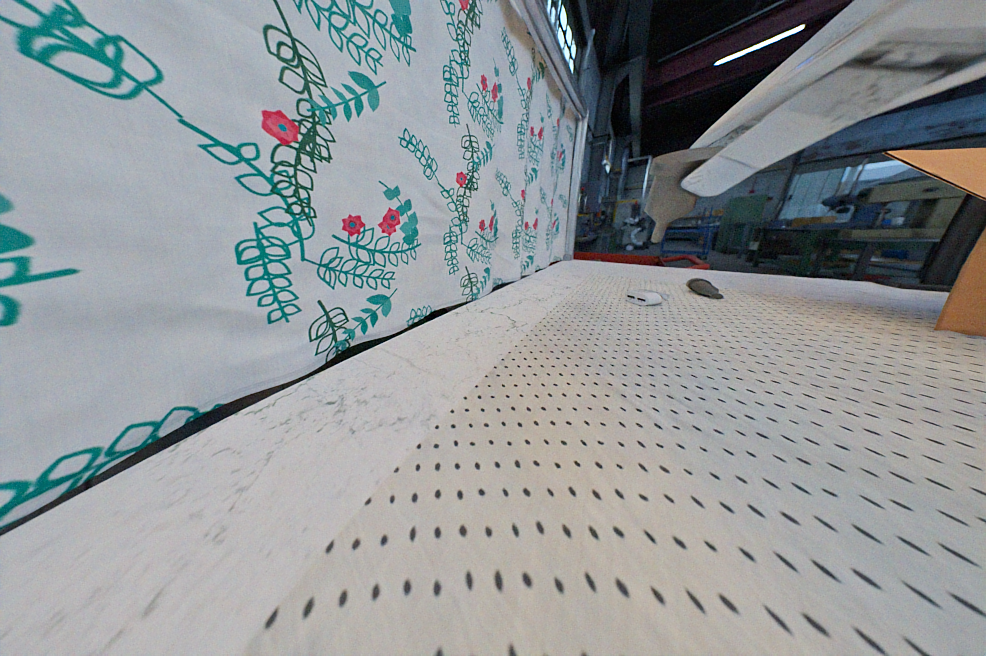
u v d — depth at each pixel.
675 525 0.123
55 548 0.131
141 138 0.158
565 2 3.709
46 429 0.144
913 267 4.190
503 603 0.098
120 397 0.159
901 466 0.170
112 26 0.152
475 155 0.410
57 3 0.143
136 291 0.159
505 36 0.464
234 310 0.194
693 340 0.296
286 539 0.117
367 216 0.272
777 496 0.141
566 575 0.105
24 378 0.138
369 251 0.279
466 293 0.441
